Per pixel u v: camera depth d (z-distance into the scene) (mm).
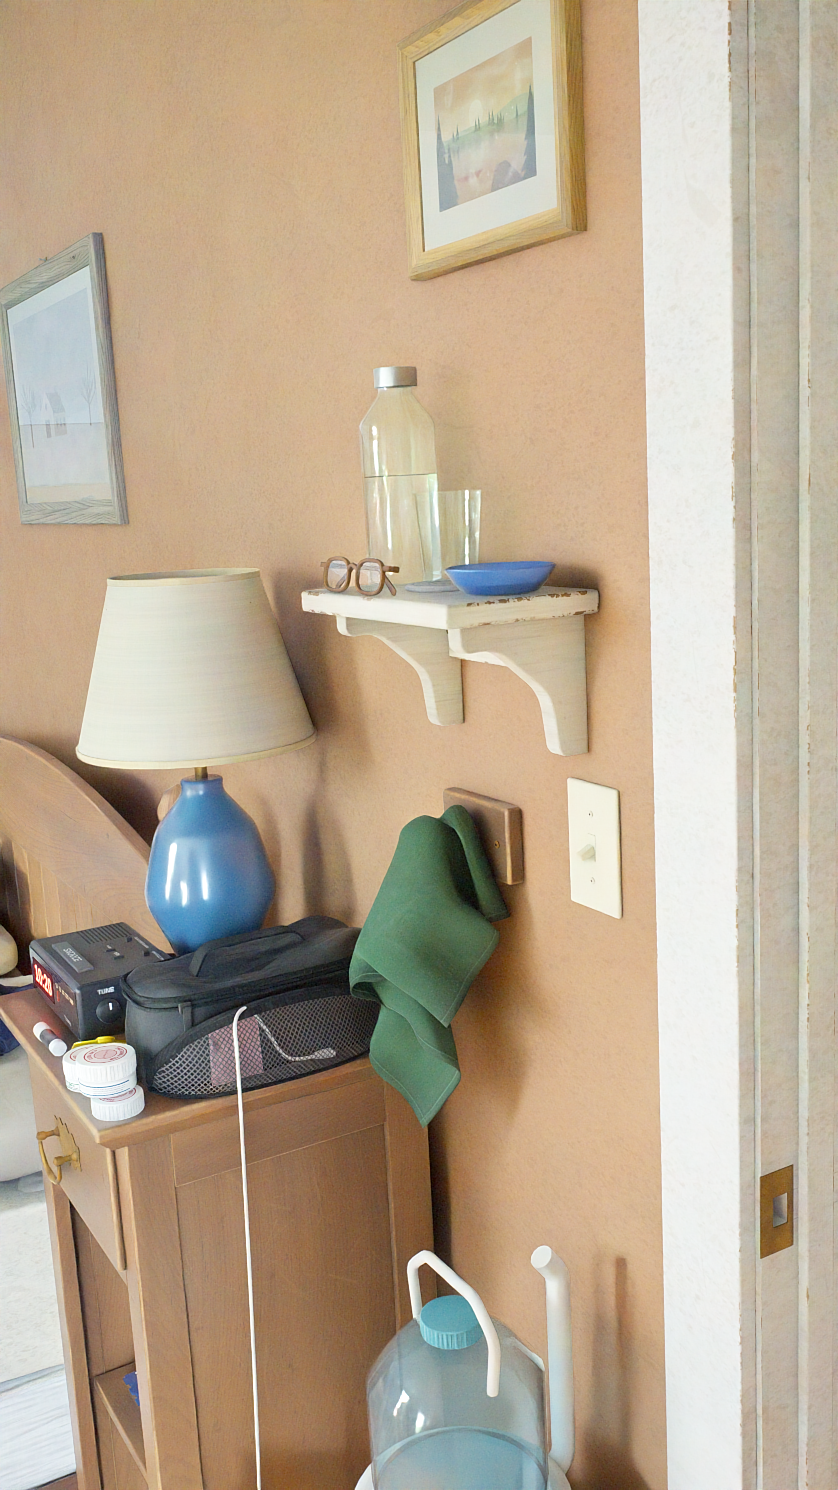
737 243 936
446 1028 1320
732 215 930
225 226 1696
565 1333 1245
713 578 994
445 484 1332
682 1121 1117
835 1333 1141
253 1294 1426
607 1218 1265
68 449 2374
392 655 1475
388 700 1497
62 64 2148
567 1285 1239
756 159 927
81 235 2184
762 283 945
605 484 1117
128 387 2091
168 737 1484
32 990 1662
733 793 1008
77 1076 1362
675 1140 1128
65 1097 1367
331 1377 1490
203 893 1574
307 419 1573
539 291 1157
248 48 1572
